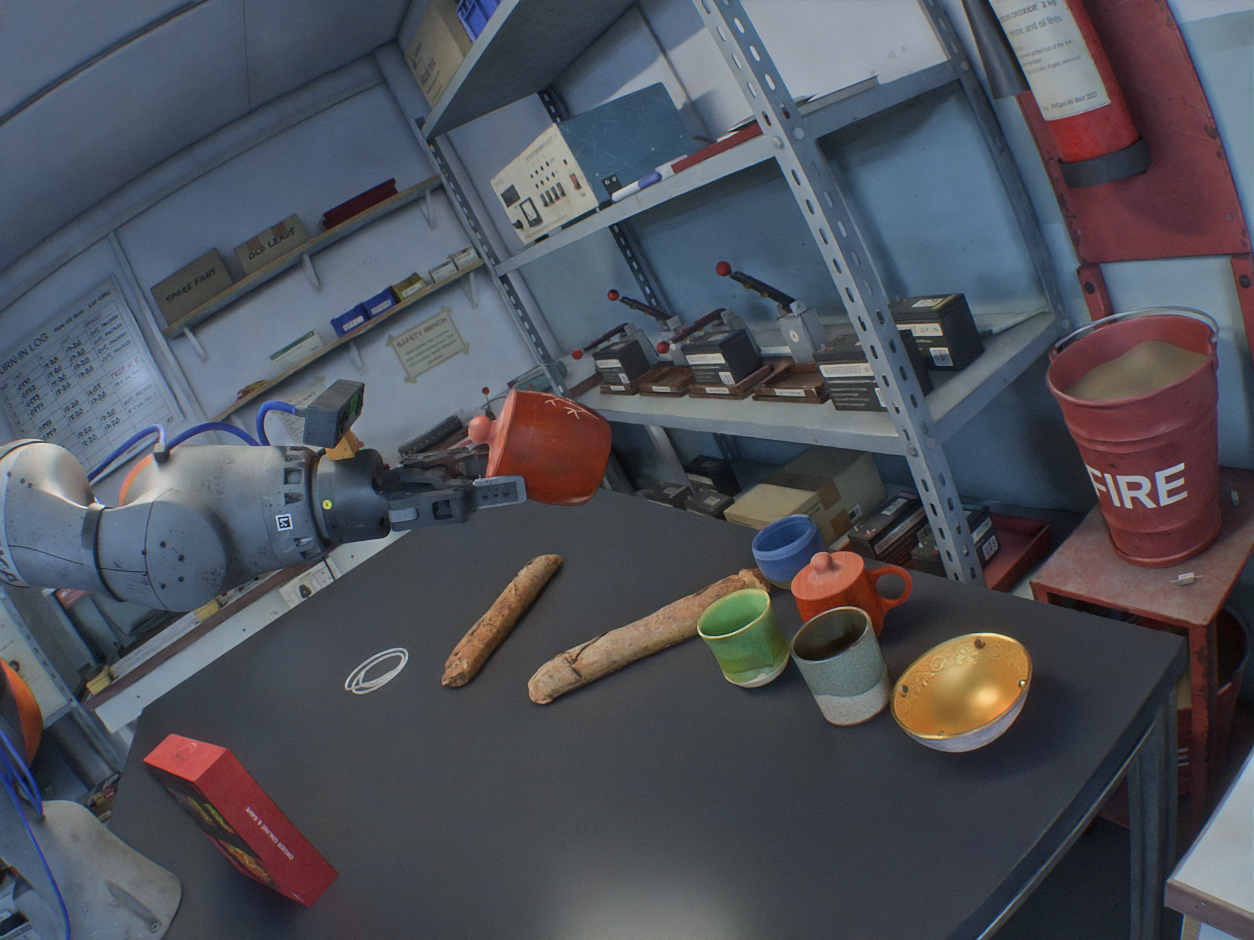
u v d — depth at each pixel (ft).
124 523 1.754
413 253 9.814
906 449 3.210
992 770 1.854
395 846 2.796
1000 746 1.914
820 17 3.794
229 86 7.493
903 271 4.485
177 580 1.810
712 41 4.650
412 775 3.253
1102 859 3.497
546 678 3.301
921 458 3.174
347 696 4.364
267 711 4.706
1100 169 2.486
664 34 4.993
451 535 6.340
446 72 5.424
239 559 1.956
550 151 4.756
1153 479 2.604
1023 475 4.480
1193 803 2.758
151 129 7.171
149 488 1.846
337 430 1.889
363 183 9.462
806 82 4.214
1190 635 2.462
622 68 5.658
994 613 2.431
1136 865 2.176
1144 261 2.965
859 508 5.456
